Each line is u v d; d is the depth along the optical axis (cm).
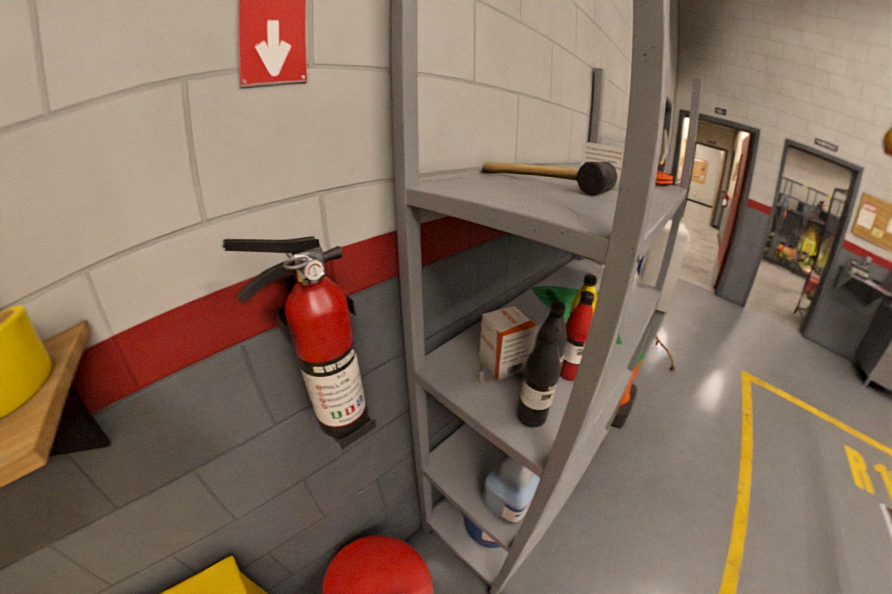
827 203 342.7
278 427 57.3
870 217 135.9
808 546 70.1
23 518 16.1
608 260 33.4
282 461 60.4
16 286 16.2
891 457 77.5
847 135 134.8
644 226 30.1
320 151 46.6
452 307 87.5
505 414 65.9
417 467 100.6
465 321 94.6
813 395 158.0
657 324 272.3
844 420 123.9
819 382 168.5
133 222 28.6
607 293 34.8
